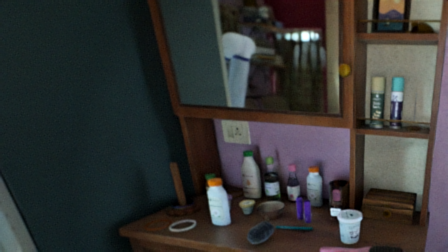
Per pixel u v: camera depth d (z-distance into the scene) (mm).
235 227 894
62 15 760
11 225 713
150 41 972
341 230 824
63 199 798
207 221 923
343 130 1039
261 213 937
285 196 1141
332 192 1007
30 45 711
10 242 731
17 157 709
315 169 1013
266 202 996
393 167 1023
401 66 902
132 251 991
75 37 788
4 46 673
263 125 1100
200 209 1001
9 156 695
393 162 1017
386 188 1057
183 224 898
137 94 949
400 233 903
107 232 909
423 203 920
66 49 773
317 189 1035
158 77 1010
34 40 717
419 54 879
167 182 1087
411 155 994
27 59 709
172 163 921
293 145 1103
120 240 949
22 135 713
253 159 1077
